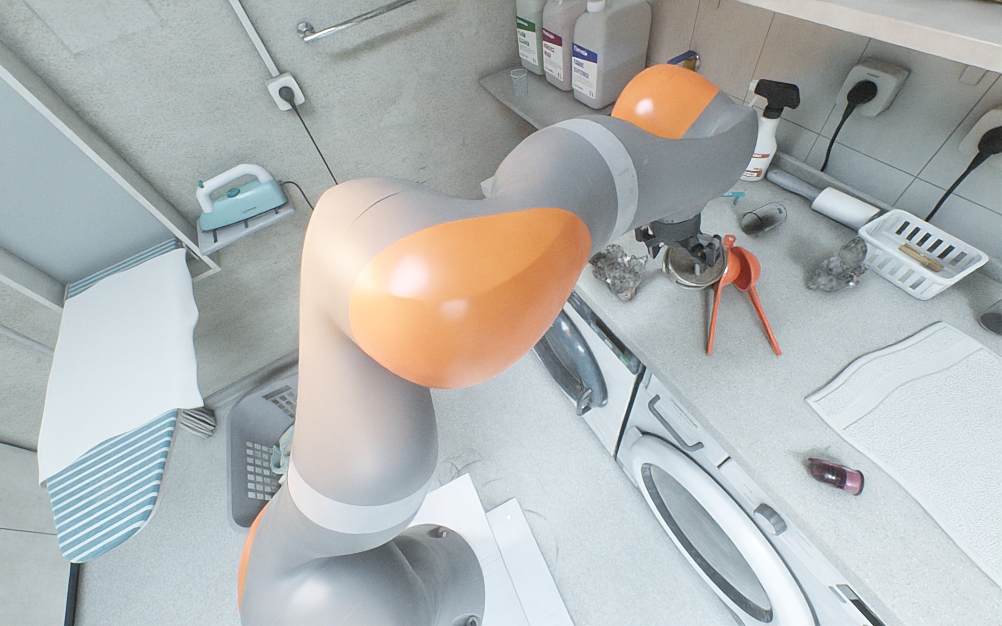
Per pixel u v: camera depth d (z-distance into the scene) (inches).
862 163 34.21
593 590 51.26
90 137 40.92
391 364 10.60
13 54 36.05
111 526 30.84
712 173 16.66
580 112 49.80
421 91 56.54
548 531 55.83
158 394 37.35
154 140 45.58
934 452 23.44
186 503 66.74
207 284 60.03
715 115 17.56
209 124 47.10
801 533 25.85
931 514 21.81
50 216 45.27
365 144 57.65
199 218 49.36
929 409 24.74
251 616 16.33
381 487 13.06
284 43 45.50
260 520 17.11
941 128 28.85
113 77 40.61
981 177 28.29
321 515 13.29
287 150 53.12
